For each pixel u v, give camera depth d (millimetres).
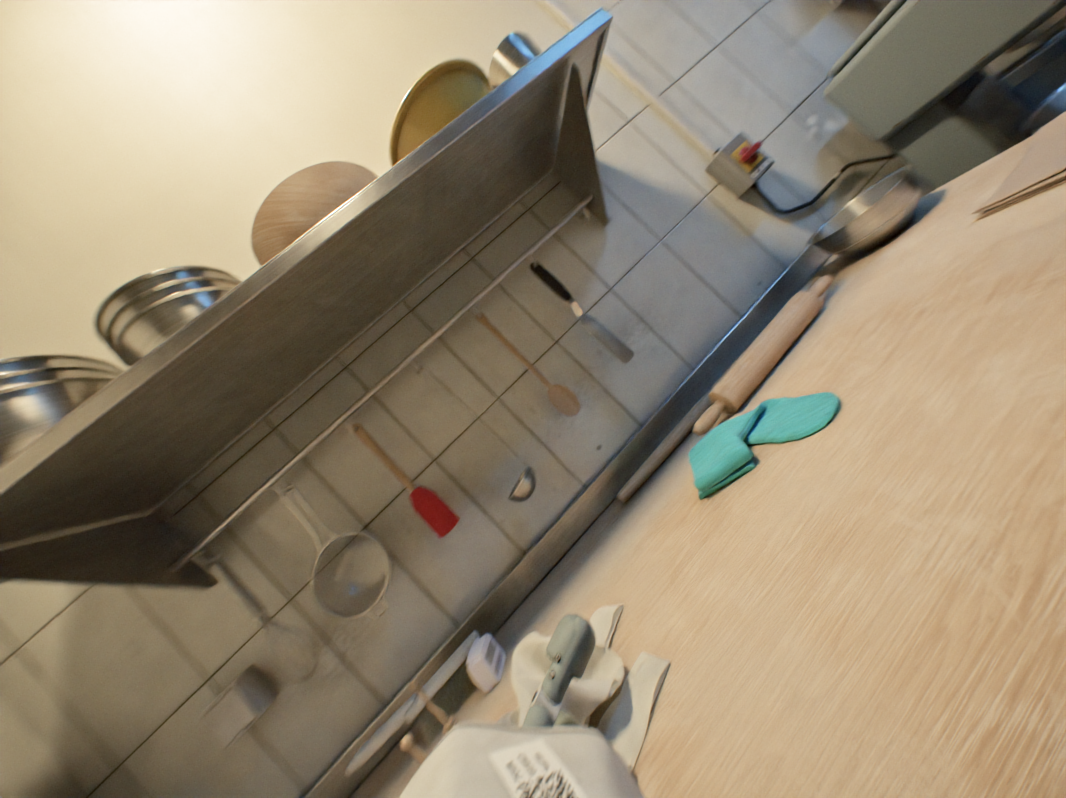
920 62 783
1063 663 180
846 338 570
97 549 607
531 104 663
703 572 417
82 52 881
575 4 1030
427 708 609
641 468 735
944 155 882
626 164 961
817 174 1009
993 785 169
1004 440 279
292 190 550
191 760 677
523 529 793
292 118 901
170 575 667
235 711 655
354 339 814
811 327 698
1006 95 841
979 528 249
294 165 881
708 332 905
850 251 769
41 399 530
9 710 666
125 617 704
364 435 729
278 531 751
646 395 865
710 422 650
